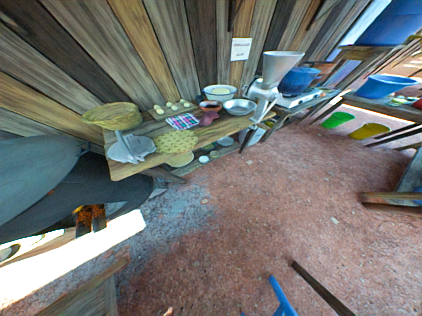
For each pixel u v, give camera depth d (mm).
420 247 714
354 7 902
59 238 613
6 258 520
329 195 948
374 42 874
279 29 728
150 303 581
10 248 542
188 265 674
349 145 1359
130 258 698
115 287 619
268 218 840
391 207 744
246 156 1259
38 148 430
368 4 948
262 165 1171
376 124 1311
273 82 376
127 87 568
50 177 341
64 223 554
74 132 614
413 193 696
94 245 742
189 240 756
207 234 777
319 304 571
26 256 587
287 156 1251
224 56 690
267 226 805
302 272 591
